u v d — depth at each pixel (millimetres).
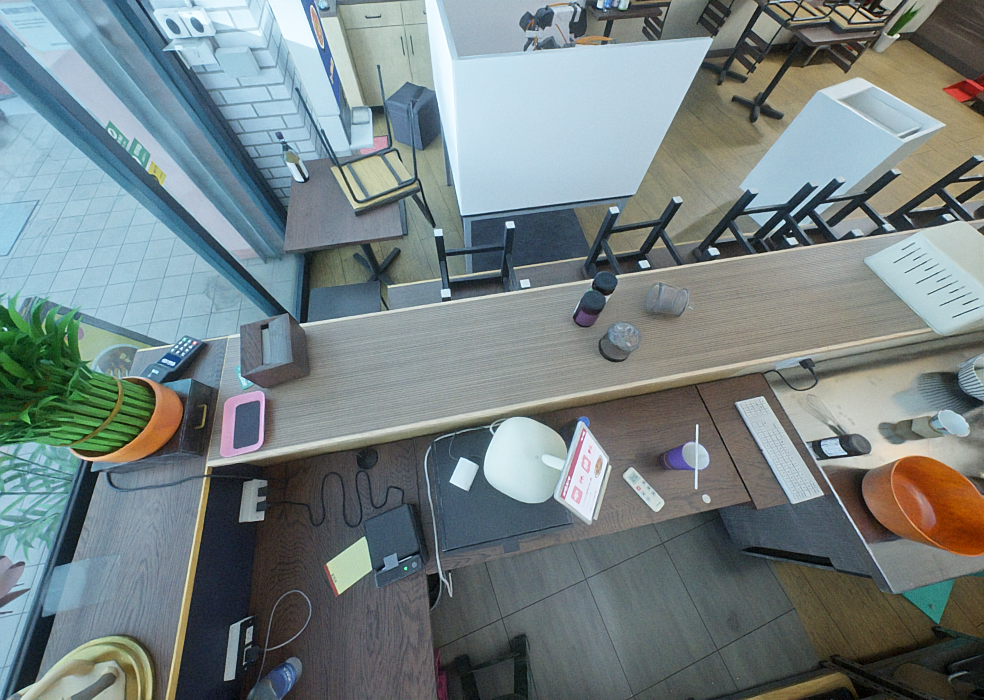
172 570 792
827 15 2806
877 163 2079
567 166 1606
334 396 981
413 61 3123
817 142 2295
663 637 1603
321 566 1058
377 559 947
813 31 2818
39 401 568
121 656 701
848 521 1138
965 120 3532
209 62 1517
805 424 1274
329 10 2585
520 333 1081
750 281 1183
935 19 4070
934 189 1645
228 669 884
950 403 1317
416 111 2908
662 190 3006
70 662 661
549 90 1285
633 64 1256
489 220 2510
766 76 3891
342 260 2615
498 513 1041
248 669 920
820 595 1682
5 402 566
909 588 1046
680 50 1242
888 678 1371
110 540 818
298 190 1897
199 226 1421
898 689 1320
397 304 1594
